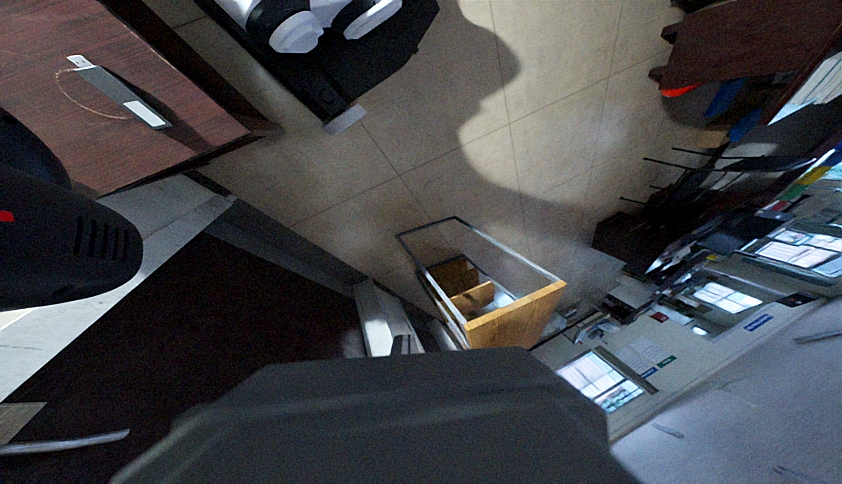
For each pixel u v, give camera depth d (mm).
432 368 65
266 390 54
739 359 5260
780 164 1555
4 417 298
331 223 1221
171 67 264
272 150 893
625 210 2753
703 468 2620
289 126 864
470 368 65
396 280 1808
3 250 84
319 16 489
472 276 1827
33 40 220
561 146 1545
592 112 1451
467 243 1864
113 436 326
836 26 842
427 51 882
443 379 59
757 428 2735
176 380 469
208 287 687
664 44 1322
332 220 1211
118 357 426
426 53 885
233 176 899
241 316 705
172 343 510
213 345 577
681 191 2031
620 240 2571
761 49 1044
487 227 1828
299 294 1037
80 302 334
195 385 488
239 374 576
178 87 276
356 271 1551
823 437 2113
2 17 206
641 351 6020
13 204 88
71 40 227
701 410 3975
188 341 538
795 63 1003
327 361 70
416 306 2234
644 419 5051
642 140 1893
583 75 1240
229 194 903
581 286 4406
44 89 240
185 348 523
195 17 619
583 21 1047
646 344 6101
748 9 999
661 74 1378
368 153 1052
